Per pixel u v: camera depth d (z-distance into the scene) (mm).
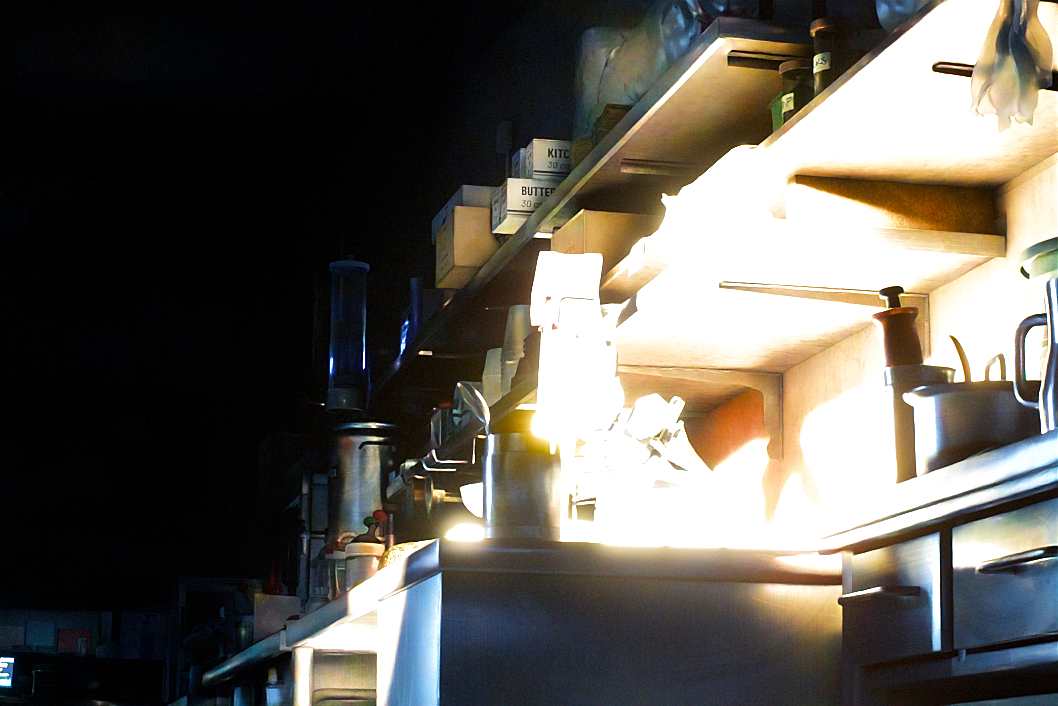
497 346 5230
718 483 3634
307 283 10276
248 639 5675
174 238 11191
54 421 10886
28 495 10777
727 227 3001
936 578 2142
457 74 7000
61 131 10549
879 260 3110
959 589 2088
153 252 11158
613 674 2405
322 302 9728
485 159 6513
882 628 2267
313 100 8723
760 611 2449
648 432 3034
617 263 3794
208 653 10571
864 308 3409
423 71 7580
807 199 3031
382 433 5594
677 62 3268
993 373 3076
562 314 3212
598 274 3334
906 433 2347
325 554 5490
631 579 2427
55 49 8473
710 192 3154
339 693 4521
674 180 3827
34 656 10367
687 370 3894
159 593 10810
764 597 2453
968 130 2823
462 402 5000
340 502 5582
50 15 8492
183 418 11009
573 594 2411
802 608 2459
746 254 3087
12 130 10536
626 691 2405
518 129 6104
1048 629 1903
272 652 4669
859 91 2679
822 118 2786
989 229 3078
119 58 8517
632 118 3495
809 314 3456
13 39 8447
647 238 3468
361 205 8797
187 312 10949
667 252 3471
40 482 10801
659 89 3356
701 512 3581
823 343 3670
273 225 11303
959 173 3014
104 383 10809
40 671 10116
